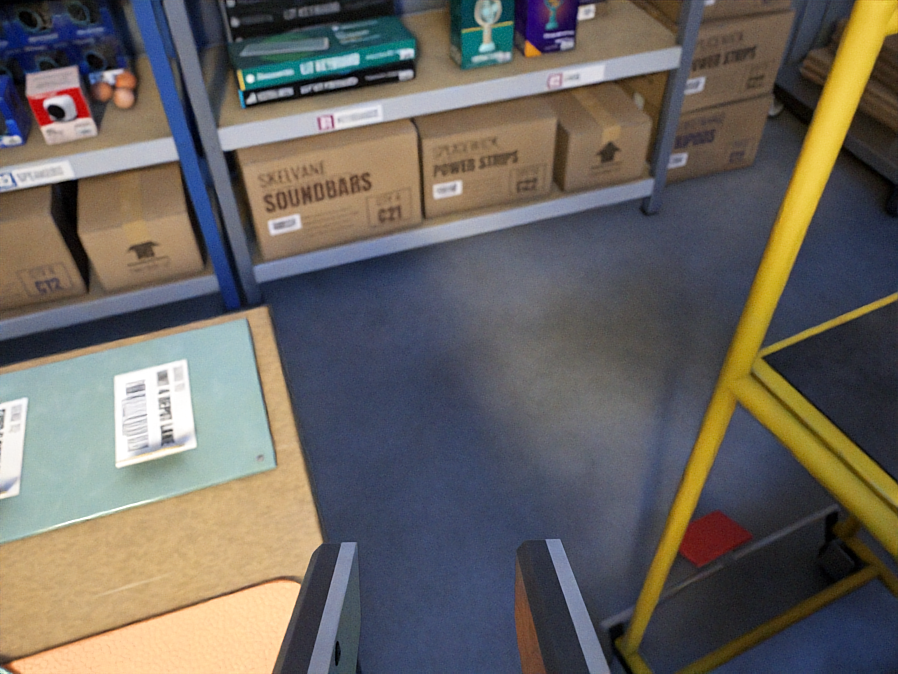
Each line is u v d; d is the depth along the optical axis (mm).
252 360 594
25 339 1850
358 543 1429
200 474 517
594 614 1320
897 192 2071
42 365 595
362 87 1692
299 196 1765
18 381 584
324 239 1873
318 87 1659
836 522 1318
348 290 1954
